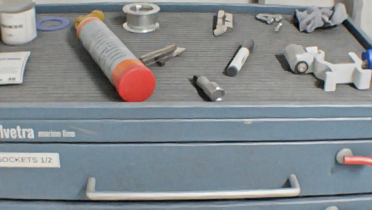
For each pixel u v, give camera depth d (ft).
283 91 2.748
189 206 2.754
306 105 2.510
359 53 3.246
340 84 2.852
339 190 2.774
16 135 2.480
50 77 2.807
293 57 2.921
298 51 2.968
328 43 3.369
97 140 2.523
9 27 3.125
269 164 2.659
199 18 3.659
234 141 2.607
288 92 2.740
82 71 2.879
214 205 2.764
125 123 2.488
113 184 2.656
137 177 2.644
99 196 2.518
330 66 2.785
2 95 2.618
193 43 3.263
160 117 2.485
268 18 3.585
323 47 3.305
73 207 2.712
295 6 3.817
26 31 3.166
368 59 2.866
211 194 2.556
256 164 2.653
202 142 2.591
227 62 3.036
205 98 2.653
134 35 3.350
